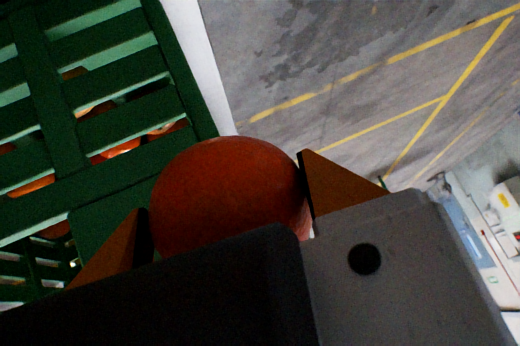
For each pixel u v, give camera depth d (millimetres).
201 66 526
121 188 288
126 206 283
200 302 63
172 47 314
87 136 302
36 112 308
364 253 81
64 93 312
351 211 109
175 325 61
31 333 71
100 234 278
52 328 70
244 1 1595
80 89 312
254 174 130
